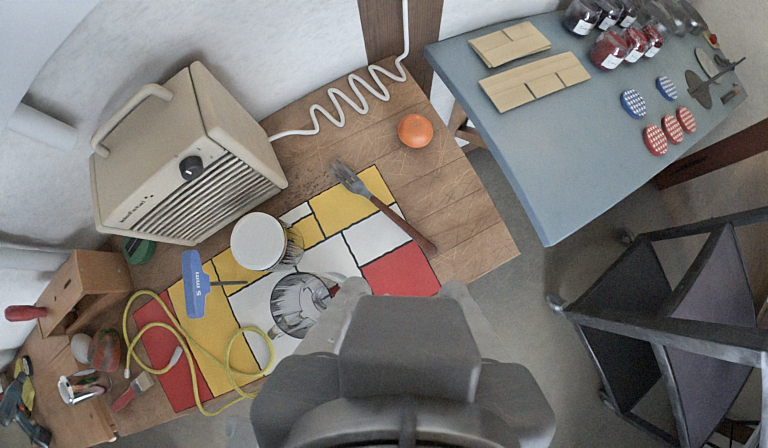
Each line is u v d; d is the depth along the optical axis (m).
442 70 0.466
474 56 0.462
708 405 0.515
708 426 0.506
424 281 0.428
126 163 0.244
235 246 0.353
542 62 0.444
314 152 0.454
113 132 0.250
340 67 0.439
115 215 0.245
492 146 0.461
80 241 0.411
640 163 0.429
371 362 0.061
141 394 0.438
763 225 1.116
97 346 0.386
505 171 0.464
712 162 0.786
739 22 0.289
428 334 0.068
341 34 0.367
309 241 0.442
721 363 0.524
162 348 0.446
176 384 0.440
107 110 0.248
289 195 0.451
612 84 0.443
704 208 1.189
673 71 0.436
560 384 1.195
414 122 0.410
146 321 0.452
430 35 0.444
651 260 1.020
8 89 0.071
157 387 0.443
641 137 0.432
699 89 0.425
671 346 0.505
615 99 0.441
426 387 0.061
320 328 0.142
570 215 0.433
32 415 0.469
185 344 0.442
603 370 0.997
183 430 1.284
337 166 0.450
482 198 0.433
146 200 0.262
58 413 0.459
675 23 0.387
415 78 0.565
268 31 0.301
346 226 0.441
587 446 1.151
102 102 0.233
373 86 0.457
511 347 1.226
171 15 0.201
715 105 0.421
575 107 0.445
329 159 0.452
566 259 1.238
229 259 0.448
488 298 1.249
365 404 0.060
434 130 0.445
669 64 0.438
